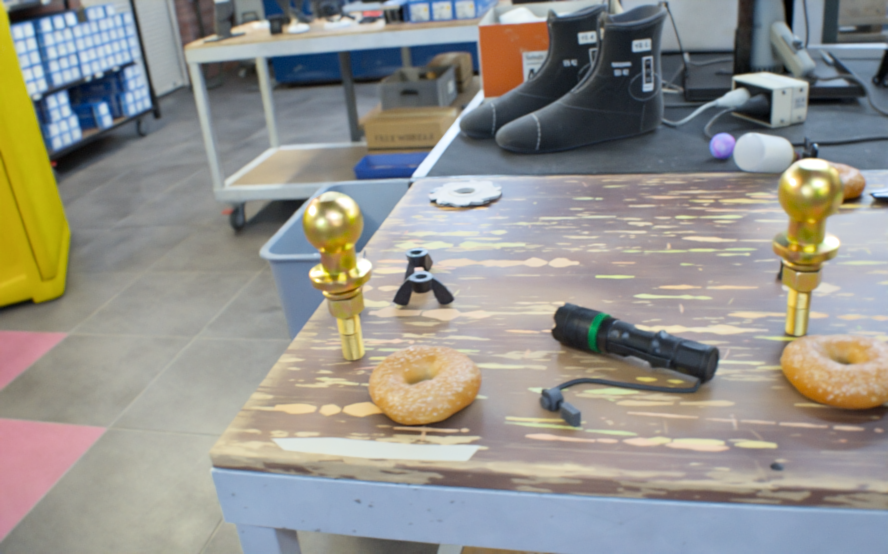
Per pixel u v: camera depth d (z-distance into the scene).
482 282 0.812
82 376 2.367
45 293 2.902
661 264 0.809
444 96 3.943
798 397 0.576
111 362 2.431
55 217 3.234
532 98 1.359
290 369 0.690
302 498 0.584
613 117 1.255
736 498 0.502
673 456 0.531
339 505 0.579
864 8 1.881
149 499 1.801
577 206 0.986
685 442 0.543
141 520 1.736
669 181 1.039
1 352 2.570
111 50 4.937
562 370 0.645
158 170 4.503
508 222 0.959
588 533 0.538
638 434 0.558
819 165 0.595
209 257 3.161
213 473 0.595
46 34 4.356
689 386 0.605
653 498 0.516
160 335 2.569
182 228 3.521
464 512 0.555
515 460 0.546
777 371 0.610
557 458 0.543
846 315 0.677
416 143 3.380
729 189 0.991
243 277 2.939
